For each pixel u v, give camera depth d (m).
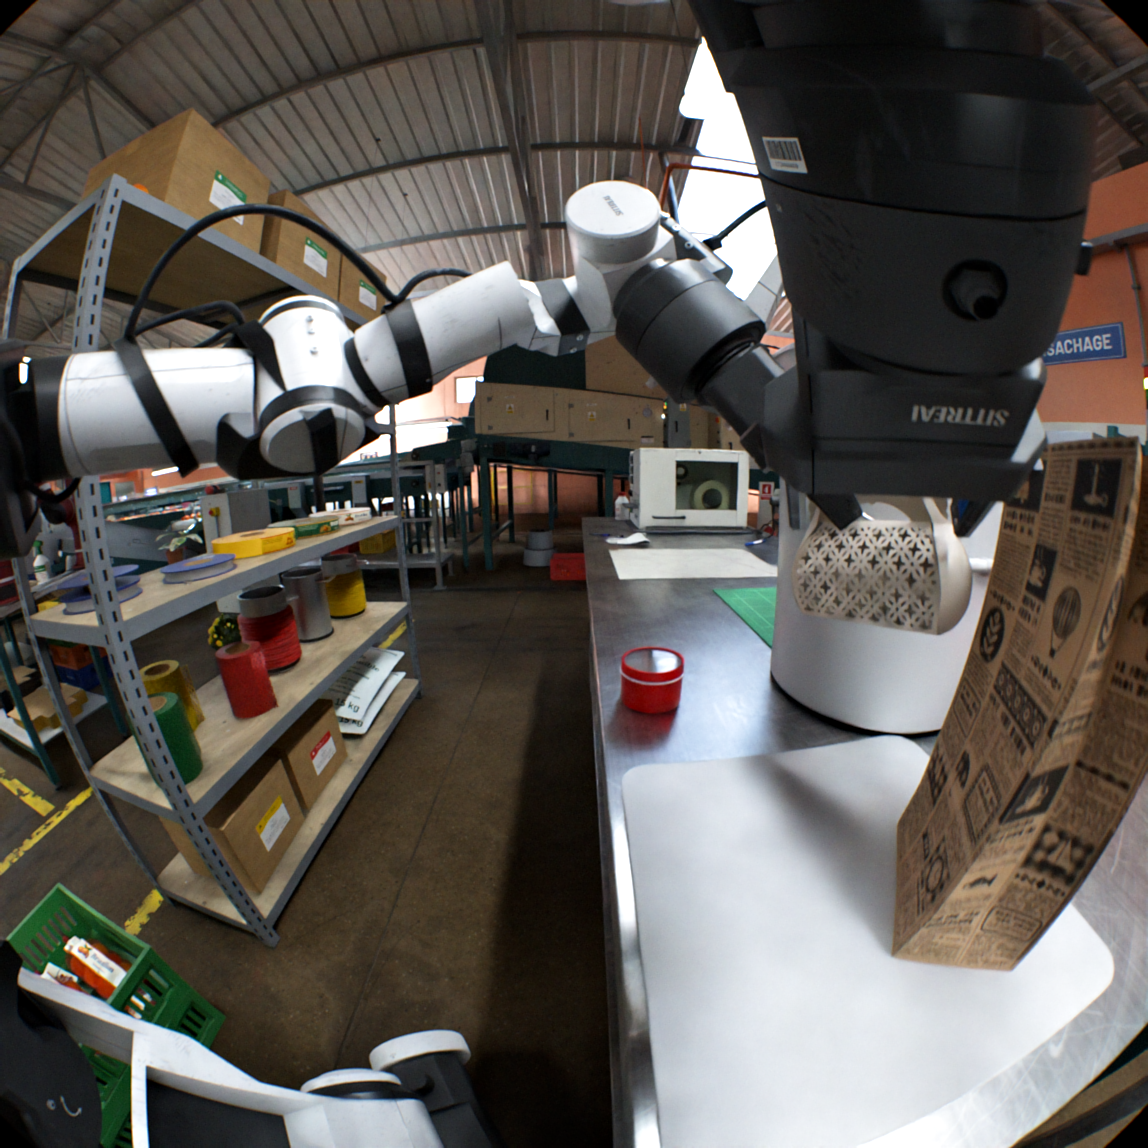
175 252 0.142
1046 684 0.110
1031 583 0.138
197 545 3.674
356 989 0.688
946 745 0.197
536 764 1.656
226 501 2.856
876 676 0.340
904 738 0.332
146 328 0.179
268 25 1.380
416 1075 0.390
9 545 0.135
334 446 0.280
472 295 0.268
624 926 0.200
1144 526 0.077
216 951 0.666
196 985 0.544
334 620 1.792
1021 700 0.127
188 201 0.512
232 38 1.327
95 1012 0.083
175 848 0.960
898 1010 0.109
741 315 0.236
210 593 0.784
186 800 0.623
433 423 7.549
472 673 2.447
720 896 0.211
